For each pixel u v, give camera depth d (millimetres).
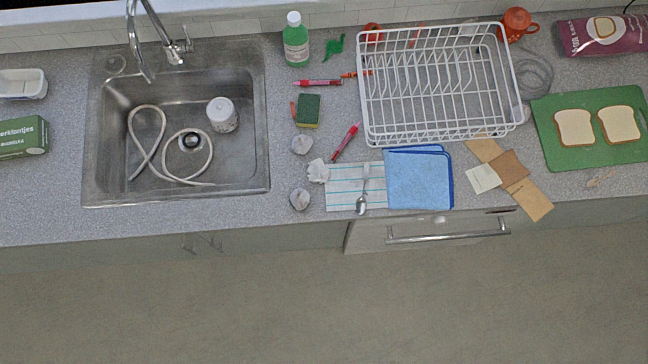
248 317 2072
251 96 1534
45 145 1321
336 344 2034
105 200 1289
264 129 1343
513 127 1340
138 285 2118
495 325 2049
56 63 1420
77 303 2098
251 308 2083
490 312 2065
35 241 1260
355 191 1286
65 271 2141
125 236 1261
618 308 2063
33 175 1315
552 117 1328
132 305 2093
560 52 1409
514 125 1262
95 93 1386
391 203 1263
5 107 1379
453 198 1273
